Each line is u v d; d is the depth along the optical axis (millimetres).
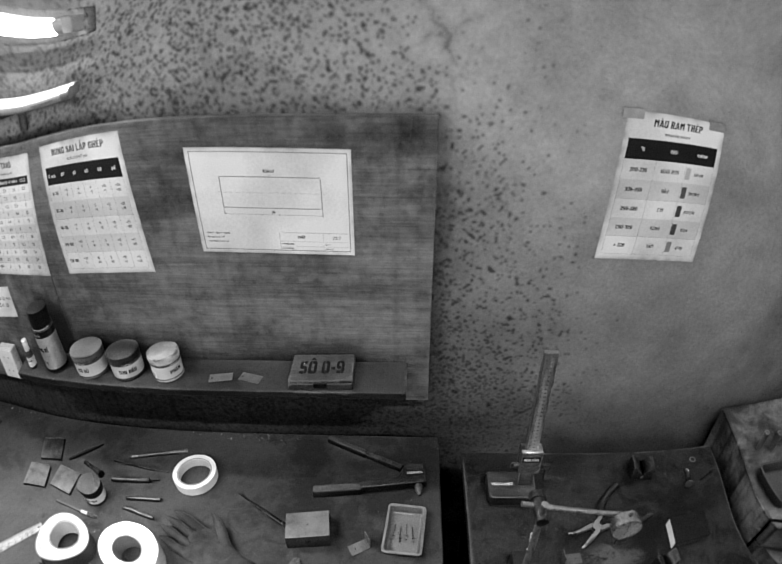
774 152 869
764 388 1215
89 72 842
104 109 886
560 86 849
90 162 907
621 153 904
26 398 1335
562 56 822
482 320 1116
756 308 1076
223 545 1008
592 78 838
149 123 869
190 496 1139
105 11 774
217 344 1134
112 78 853
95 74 845
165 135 881
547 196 957
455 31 809
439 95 865
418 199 932
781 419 1144
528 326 1121
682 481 1098
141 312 1093
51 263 1032
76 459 1198
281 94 872
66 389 1289
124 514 1076
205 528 1047
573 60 824
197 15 798
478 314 1108
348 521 1093
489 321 1117
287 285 1043
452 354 1171
